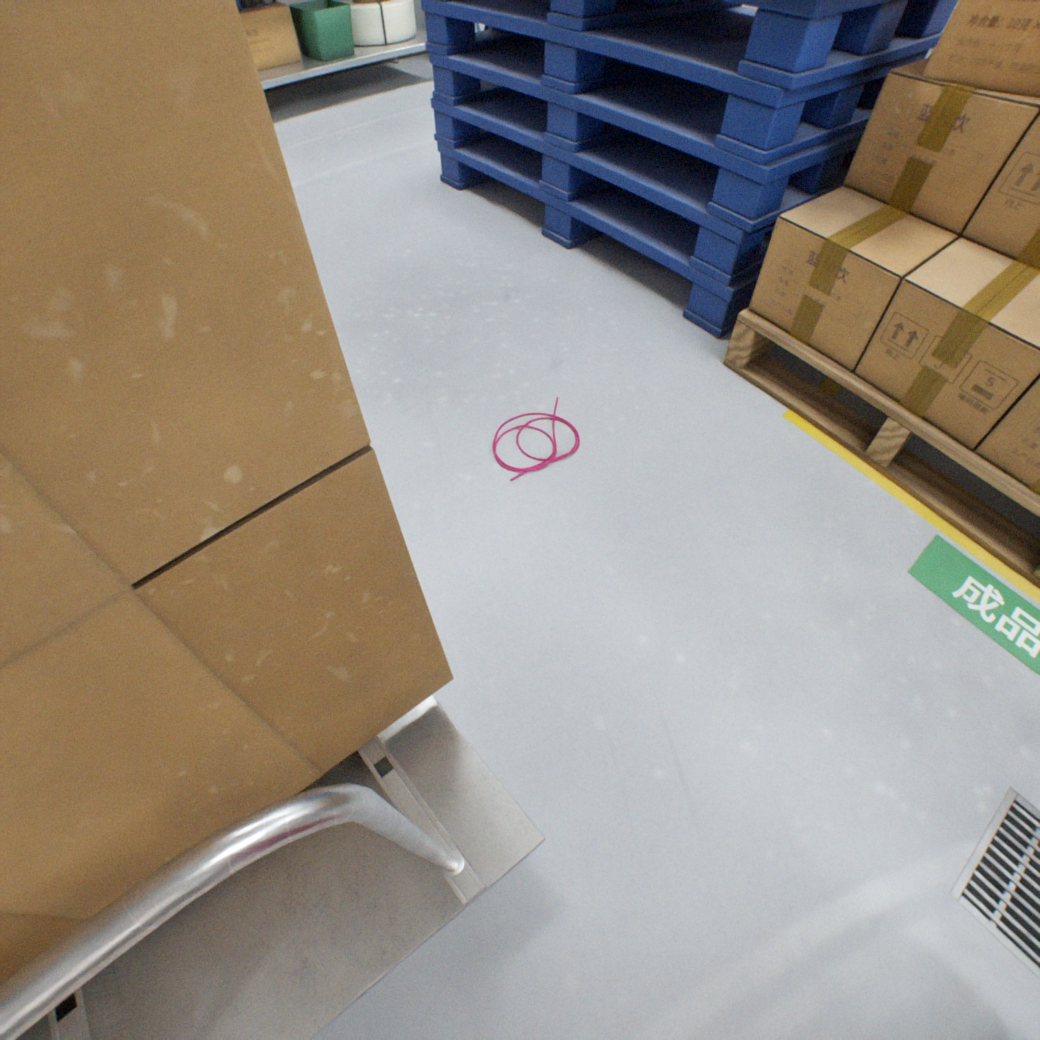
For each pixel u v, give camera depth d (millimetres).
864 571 964
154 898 166
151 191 231
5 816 364
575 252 1599
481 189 1867
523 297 1459
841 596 936
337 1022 603
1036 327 810
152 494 314
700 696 842
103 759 396
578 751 798
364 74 2853
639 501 1062
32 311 227
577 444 1143
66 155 205
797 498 1063
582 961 640
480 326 1386
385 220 1741
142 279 250
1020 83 835
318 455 380
